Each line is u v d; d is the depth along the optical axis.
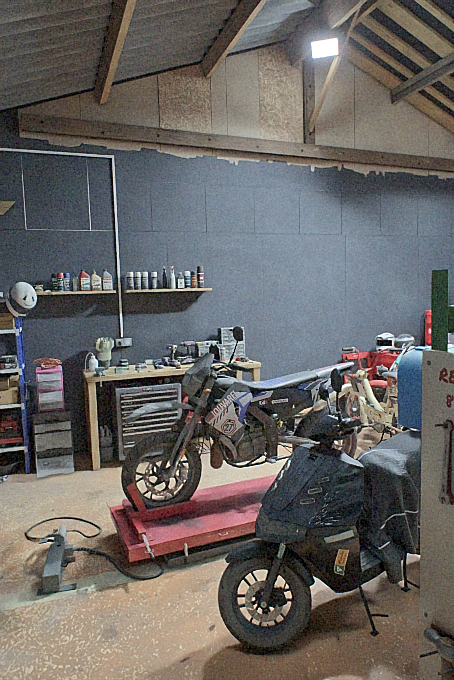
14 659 2.368
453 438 0.738
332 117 6.254
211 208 5.798
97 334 5.461
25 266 5.145
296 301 6.297
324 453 2.494
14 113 4.989
